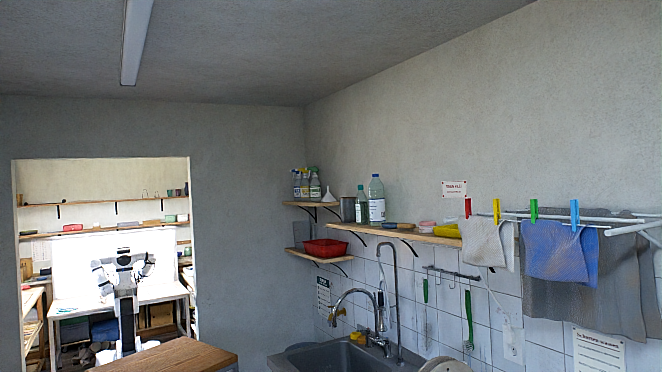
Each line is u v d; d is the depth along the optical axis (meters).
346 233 2.632
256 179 2.952
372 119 2.322
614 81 1.210
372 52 1.886
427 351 1.887
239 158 2.897
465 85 1.710
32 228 5.190
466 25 1.609
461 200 1.760
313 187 2.723
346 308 2.678
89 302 4.263
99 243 4.684
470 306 1.663
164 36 1.559
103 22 1.404
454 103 1.769
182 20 1.421
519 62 1.483
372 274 2.388
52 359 3.862
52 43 1.570
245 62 1.936
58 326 4.420
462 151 1.742
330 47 1.785
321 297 2.992
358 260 2.518
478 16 1.524
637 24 1.151
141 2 1.143
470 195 1.715
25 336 3.894
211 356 2.106
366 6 1.386
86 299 4.392
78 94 2.378
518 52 1.485
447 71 1.796
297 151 3.106
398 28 1.603
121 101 2.557
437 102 1.860
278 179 3.030
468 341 1.674
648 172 1.144
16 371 2.284
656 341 1.142
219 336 2.806
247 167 2.923
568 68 1.328
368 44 1.772
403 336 2.156
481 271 1.676
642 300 1.087
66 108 2.421
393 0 1.351
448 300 1.851
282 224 3.037
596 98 1.256
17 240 2.351
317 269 3.034
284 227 3.044
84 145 2.459
